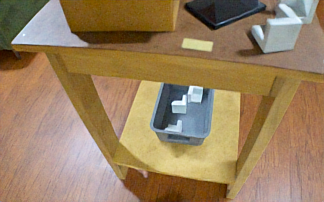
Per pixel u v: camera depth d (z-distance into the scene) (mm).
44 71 1679
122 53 425
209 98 1044
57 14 521
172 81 500
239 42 410
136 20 429
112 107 1428
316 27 430
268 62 375
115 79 1570
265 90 459
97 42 437
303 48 392
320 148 1152
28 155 1251
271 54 387
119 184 1130
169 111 1083
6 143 1307
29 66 1733
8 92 1576
